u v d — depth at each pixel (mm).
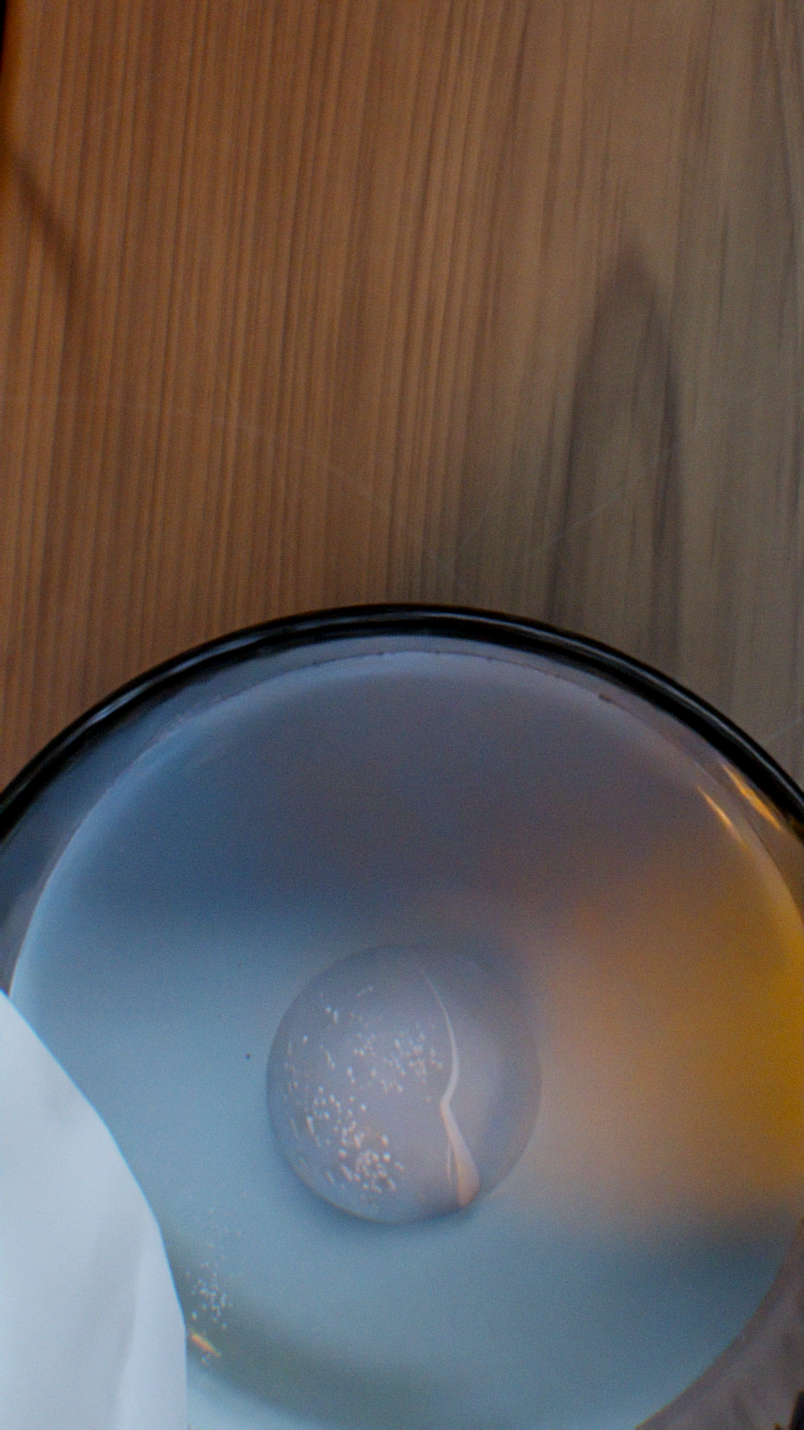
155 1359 53
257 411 336
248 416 336
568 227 337
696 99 338
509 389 336
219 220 337
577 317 336
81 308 336
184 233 337
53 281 337
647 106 338
